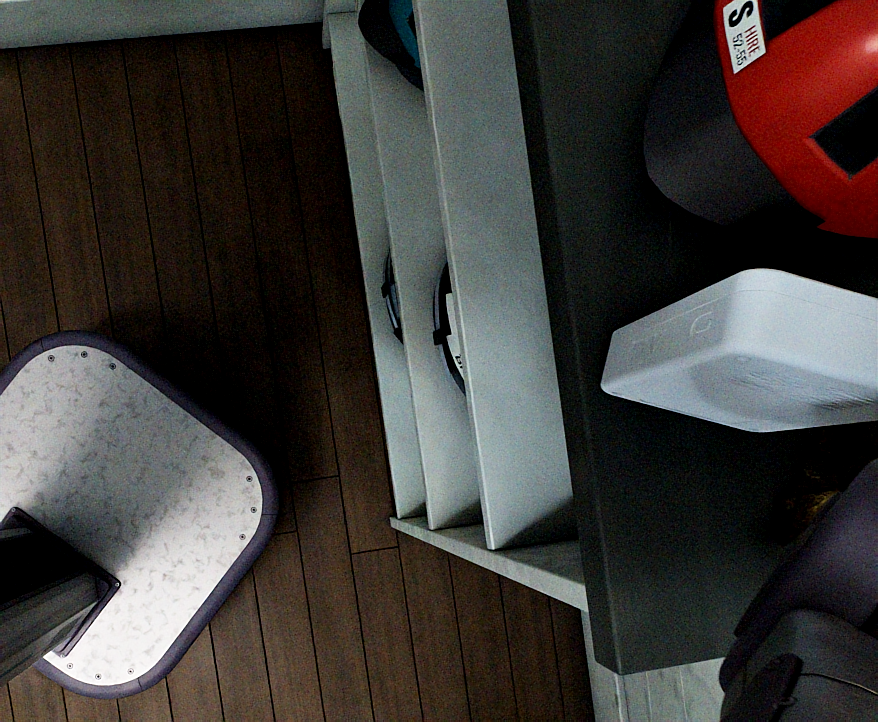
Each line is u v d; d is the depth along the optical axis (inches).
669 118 13.01
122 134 49.38
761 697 6.51
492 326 26.09
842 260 14.21
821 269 14.70
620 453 14.35
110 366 39.58
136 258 49.62
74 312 49.30
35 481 39.33
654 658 14.50
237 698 50.88
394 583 51.83
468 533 33.38
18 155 48.74
